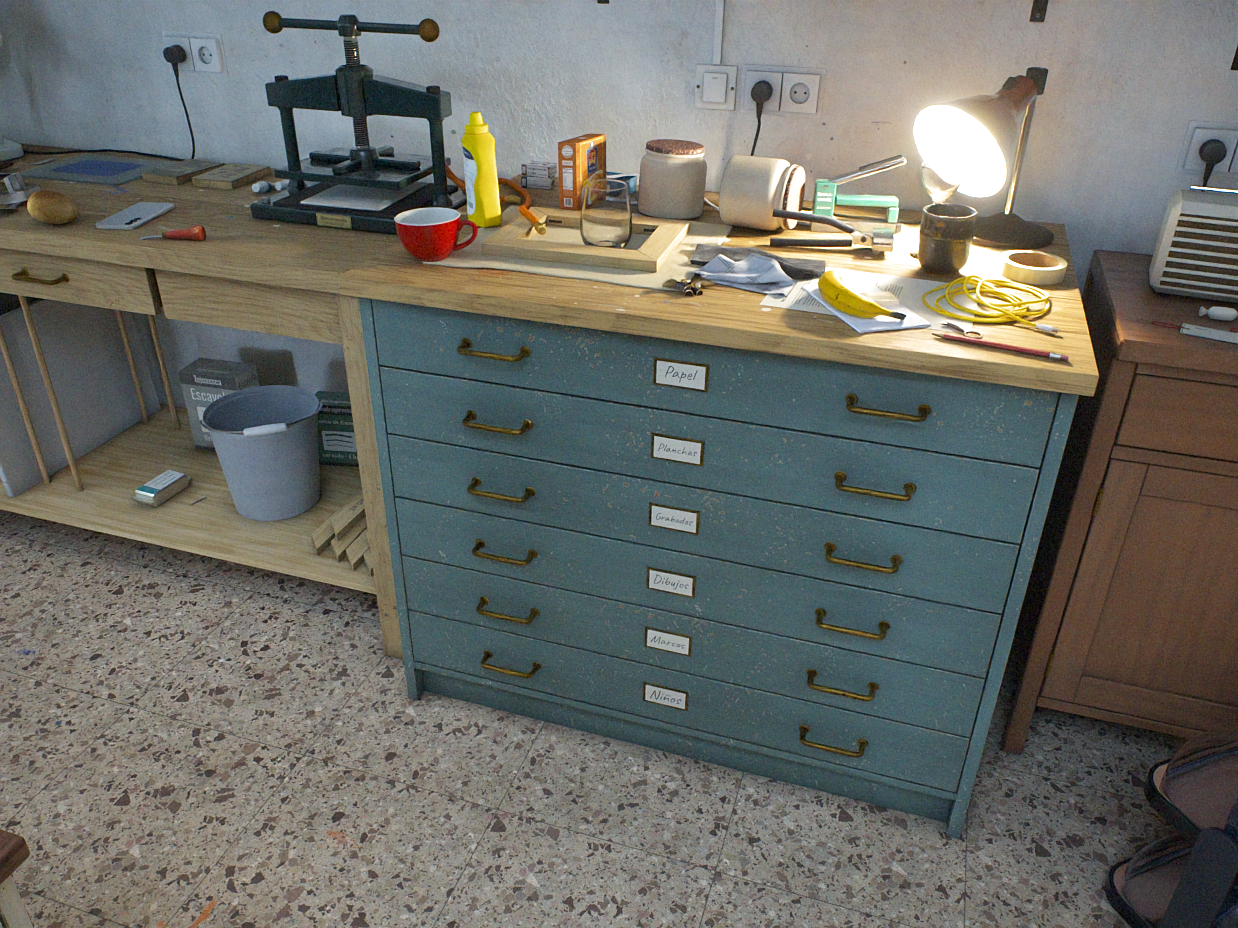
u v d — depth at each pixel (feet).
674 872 5.427
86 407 8.208
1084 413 5.552
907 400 4.498
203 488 7.804
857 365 4.495
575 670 5.970
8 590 7.559
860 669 5.294
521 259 5.311
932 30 5.796
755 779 6.009
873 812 5.801
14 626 7.189
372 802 5.825
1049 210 6.053
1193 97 5.545
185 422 8.779
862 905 5.261
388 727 6.353
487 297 4.827
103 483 7.854
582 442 5.171
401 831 5.646
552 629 5.870
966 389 4.387
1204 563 5.256
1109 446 5.099
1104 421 5.047
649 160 5.888
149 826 5.657
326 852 5.516
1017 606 4.816
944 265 5.070
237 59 7.316
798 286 4.988
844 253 5.475
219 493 7.741
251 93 7.412
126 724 6.351
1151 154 5.741
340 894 5.284
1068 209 6.017
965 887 5.364
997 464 4.507
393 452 5.613
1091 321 5.841
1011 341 4.394
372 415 5.959
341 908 5.211
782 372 4.628
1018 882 5.395
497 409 5.244
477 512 5.641
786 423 4.746
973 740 5.278
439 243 5.130
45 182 7.152
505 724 6.387
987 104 5.103
